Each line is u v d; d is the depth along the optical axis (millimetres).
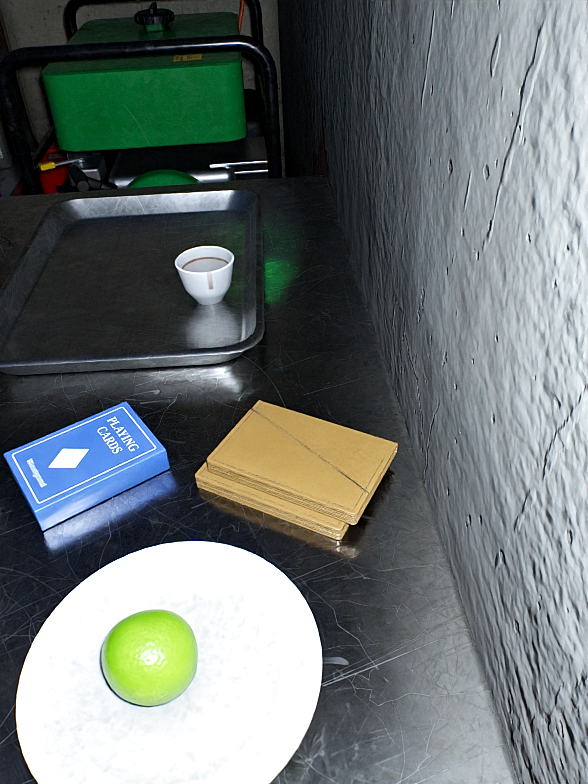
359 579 385
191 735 315
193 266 631
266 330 592
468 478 482
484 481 446
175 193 784
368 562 394
